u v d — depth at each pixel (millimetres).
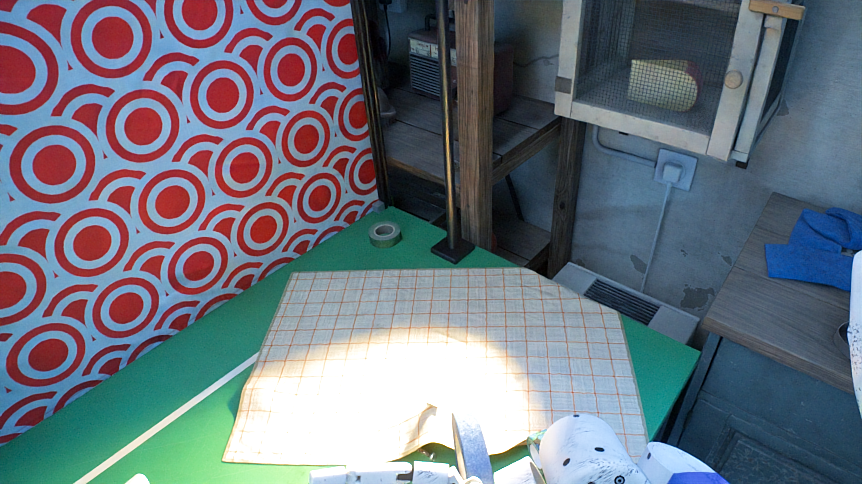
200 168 771
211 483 631
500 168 1094
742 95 762
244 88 780
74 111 609
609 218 1370
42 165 601
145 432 690
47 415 707
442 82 779
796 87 943
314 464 649
